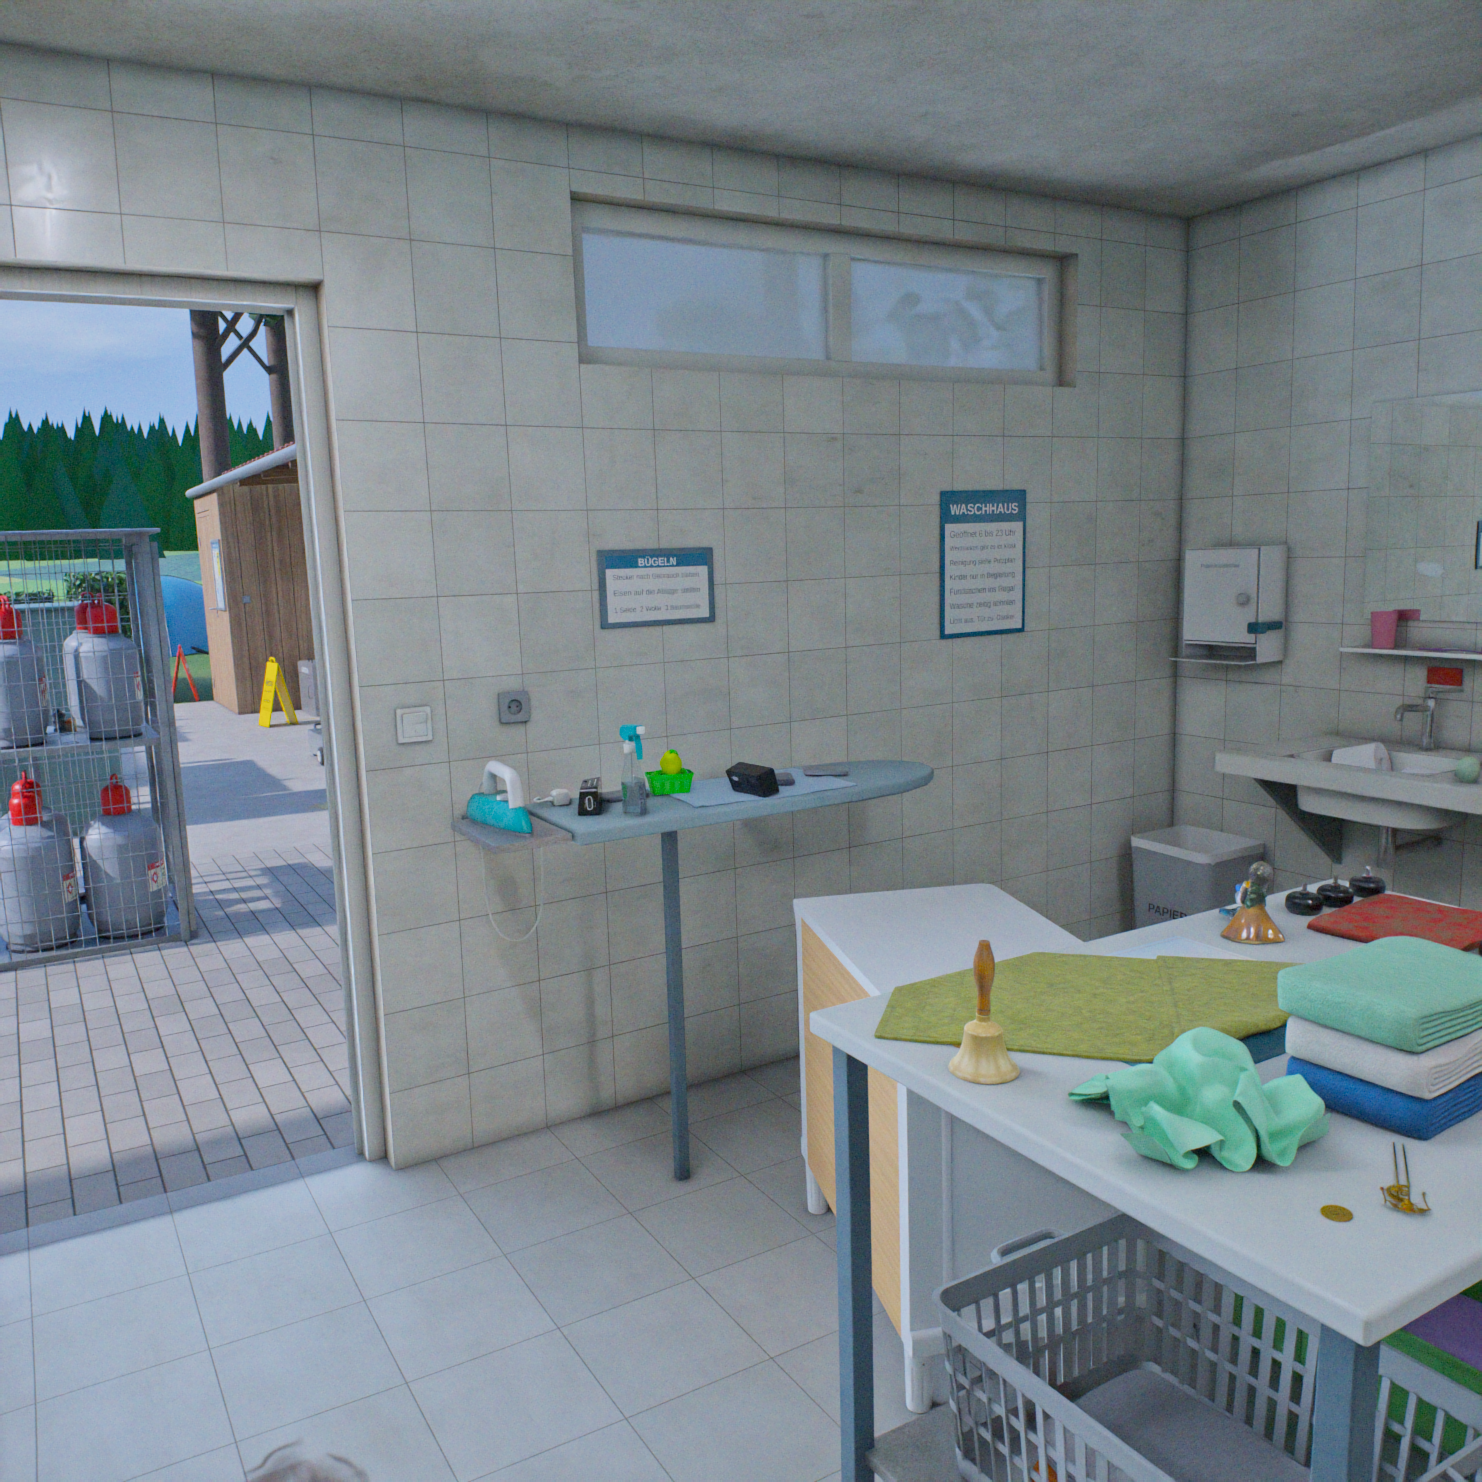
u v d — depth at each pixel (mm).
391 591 2851
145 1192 2952
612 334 3161
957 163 3347
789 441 3349
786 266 3396
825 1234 2676
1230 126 3096
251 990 4338
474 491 2922
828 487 3432
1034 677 3914
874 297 3555
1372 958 1392
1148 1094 1279
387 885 2927
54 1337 2389
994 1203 2077
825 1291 2473
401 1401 2187
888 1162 2139
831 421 3411
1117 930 4247
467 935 3043
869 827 3648
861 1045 1557
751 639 3362
